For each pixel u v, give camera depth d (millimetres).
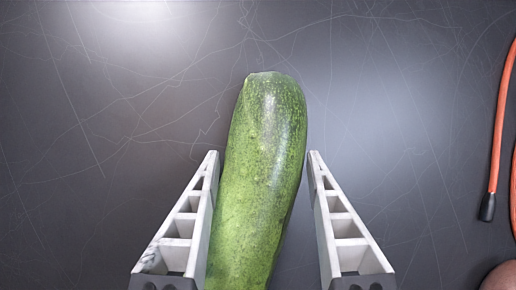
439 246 214
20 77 168
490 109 212
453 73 205
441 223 212
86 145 178
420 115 203
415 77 201
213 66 184
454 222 214
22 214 174
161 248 119
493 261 226
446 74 204
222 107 187
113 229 183
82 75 174
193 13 180
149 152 183
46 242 178
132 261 186
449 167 209
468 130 210
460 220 215
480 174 215
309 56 191
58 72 172
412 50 199
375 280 102
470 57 207
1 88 166
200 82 184
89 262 182
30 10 164
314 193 146
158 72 180
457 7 203
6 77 166
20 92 168
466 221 216
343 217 128
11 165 171
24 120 170
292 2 187
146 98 181
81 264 182
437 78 203
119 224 184
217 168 163
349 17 192
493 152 210
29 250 176
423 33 200
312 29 190
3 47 163
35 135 172
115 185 182
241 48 185
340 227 131
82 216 180
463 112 208
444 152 208
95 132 178
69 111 175
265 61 188
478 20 206
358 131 198
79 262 182
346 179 199
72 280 182
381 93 198
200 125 186
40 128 173
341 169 198
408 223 208
